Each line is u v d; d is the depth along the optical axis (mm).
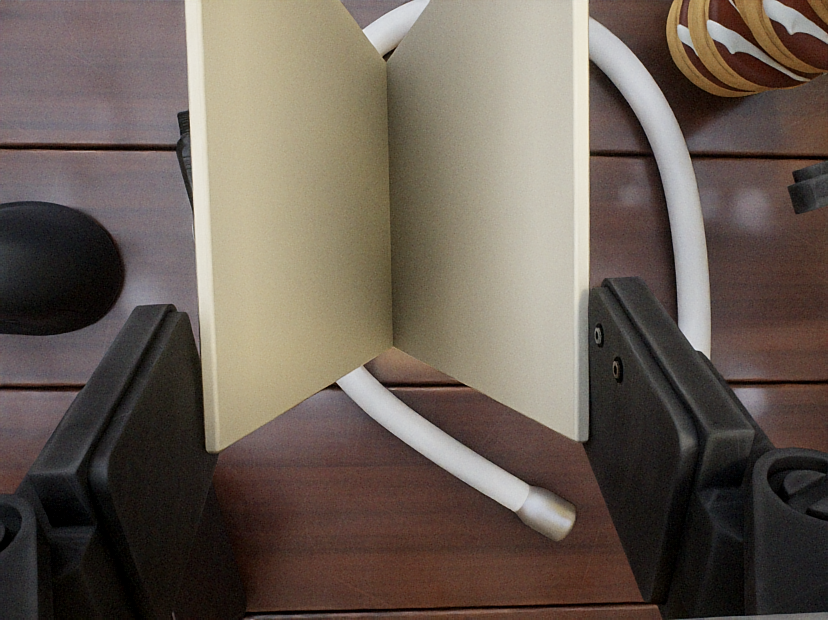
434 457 386
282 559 403
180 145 367
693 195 386
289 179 141
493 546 410
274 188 133
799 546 62
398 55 218
